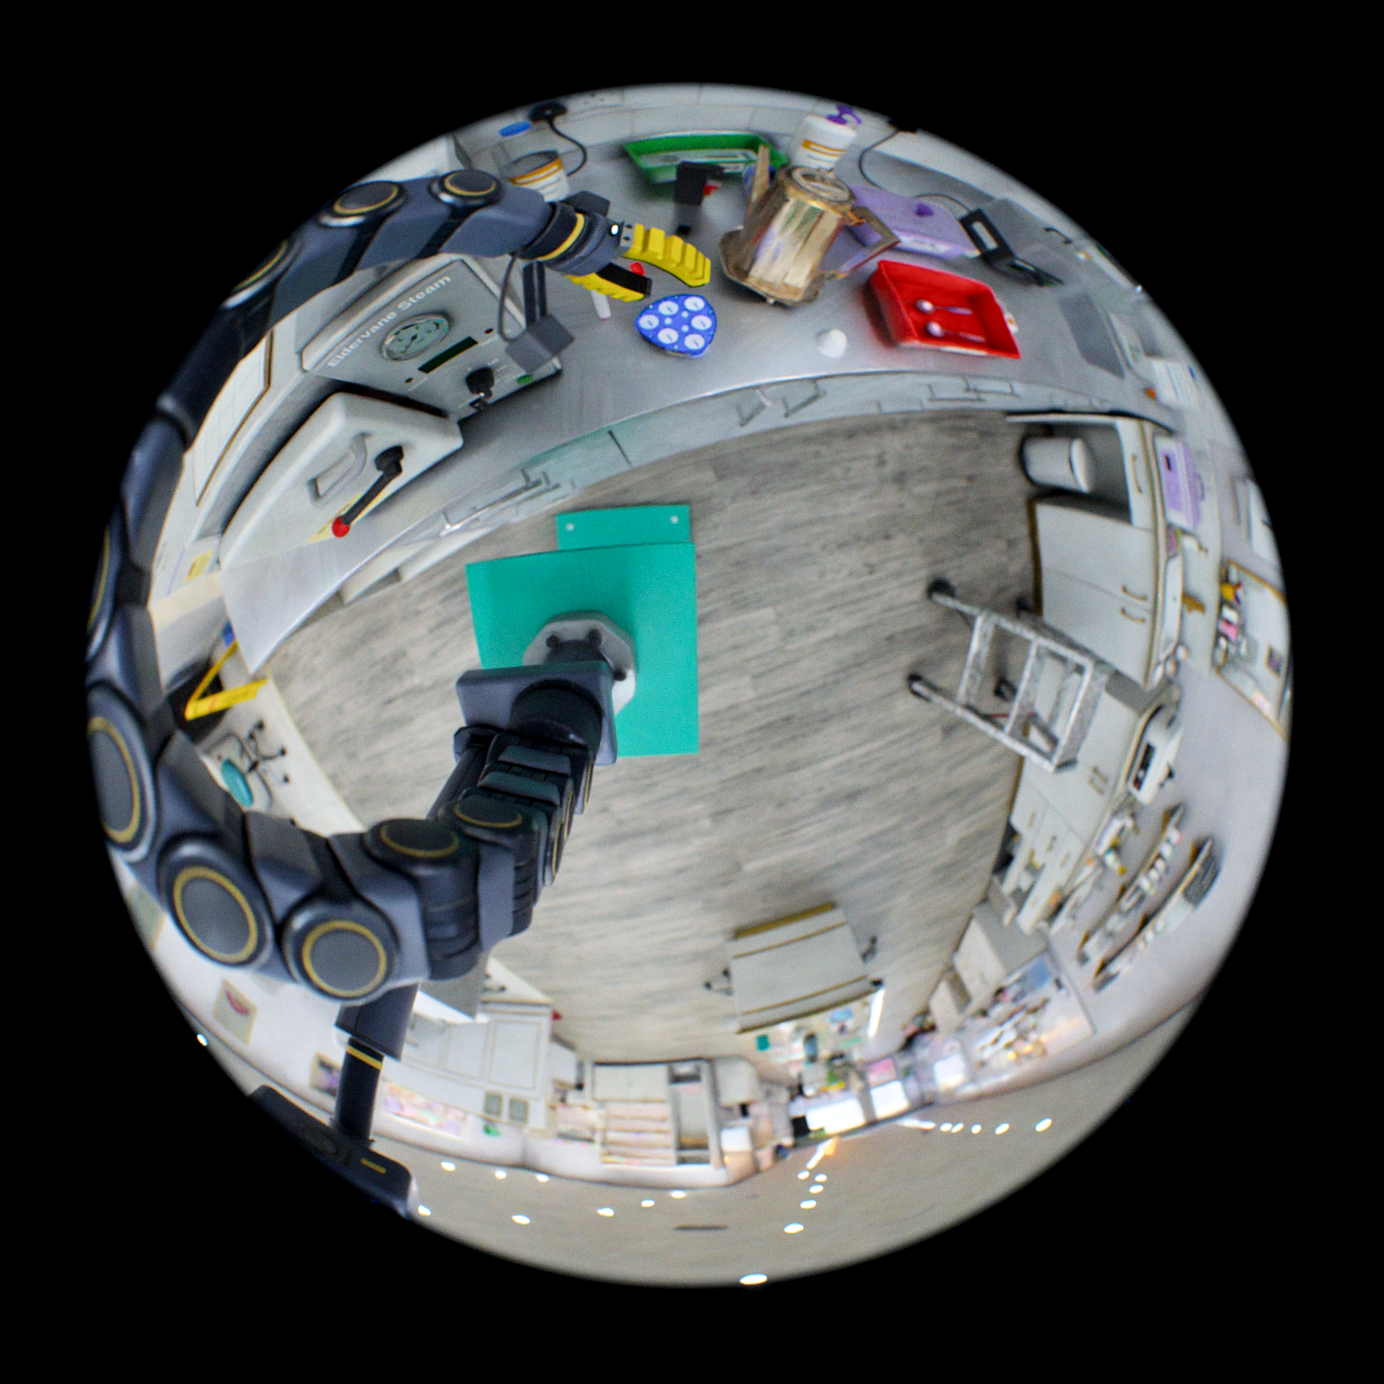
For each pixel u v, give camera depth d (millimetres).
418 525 474
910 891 2382
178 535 160
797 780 1820
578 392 413
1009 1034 2173
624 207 258
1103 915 1284
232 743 1402
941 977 3629
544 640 542
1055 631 1177
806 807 1897
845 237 288
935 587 1481
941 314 345
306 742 1560
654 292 352
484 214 59
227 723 1443
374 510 437
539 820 226
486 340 231
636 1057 3864
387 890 105
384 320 121
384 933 96
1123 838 1208
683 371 412
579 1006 2860
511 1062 2235
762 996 1827
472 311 174
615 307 359
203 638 990
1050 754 1043
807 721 1692
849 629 1536
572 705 398
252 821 74
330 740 1567
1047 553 1284
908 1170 836
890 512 1347
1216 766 463
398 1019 144
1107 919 1088
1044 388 491
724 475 1273
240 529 176
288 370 98
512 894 175
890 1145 2067
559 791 290
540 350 136
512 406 410
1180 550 557
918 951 2964
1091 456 850
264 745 1543
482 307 175
